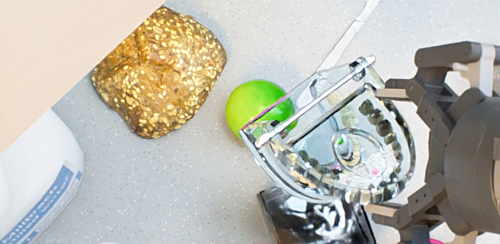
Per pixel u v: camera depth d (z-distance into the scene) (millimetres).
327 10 1043
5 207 843
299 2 1044
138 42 999
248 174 1019
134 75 996
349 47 1037
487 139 585
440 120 653
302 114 736
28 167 879
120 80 1003
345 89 1031
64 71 433
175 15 1017
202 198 1016
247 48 1037
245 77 1033
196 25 1017
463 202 606
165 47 995
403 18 1041
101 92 1018
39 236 1011
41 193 894
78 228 1012
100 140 1024
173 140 1024
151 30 1000
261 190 1017
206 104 1029
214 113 1028
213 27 1040
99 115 1028
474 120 606
